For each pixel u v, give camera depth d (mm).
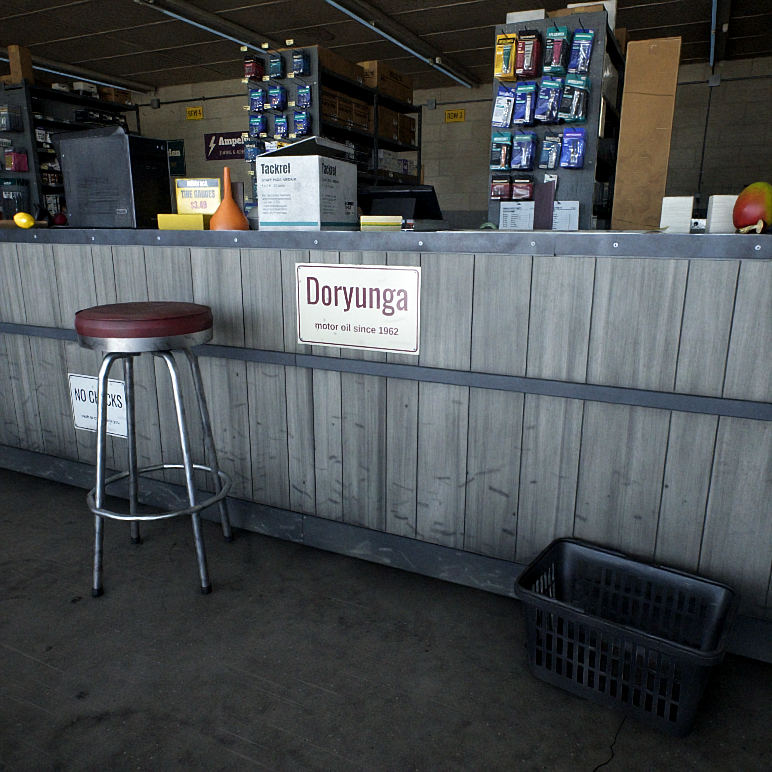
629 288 1467
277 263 1876
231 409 2080
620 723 1326
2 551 2014
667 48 3370
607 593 1647
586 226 3622
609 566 1557
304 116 4369
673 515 1537
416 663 1506
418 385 1764
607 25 3417
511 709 1363
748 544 1477
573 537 1667
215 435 2136
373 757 1238
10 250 2385
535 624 1410
